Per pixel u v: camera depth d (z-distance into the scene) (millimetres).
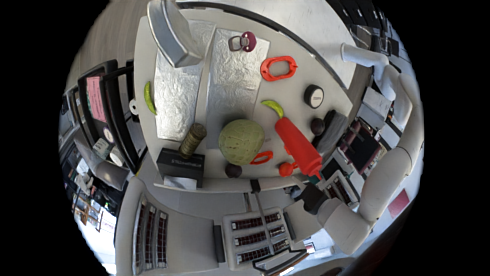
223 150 210
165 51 59
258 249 255
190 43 93
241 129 204
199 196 665
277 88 233
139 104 174
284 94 245
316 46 289
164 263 86
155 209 163
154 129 228
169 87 180
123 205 70
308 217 365
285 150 384
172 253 132
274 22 238
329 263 97
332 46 276
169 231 176
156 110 200
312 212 193
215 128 270
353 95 1224
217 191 364
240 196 766
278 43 165
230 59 177
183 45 63
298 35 264
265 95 240
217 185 382
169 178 259
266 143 339
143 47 102
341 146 1025
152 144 253
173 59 67
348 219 86
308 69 207
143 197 115
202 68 177
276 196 838
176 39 56
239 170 328
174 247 152
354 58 226
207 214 581
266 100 248
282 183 473
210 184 376
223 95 222
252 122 219
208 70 182
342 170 1955
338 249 1011
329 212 135
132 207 83
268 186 442
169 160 248
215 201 676
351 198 226
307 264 1441
